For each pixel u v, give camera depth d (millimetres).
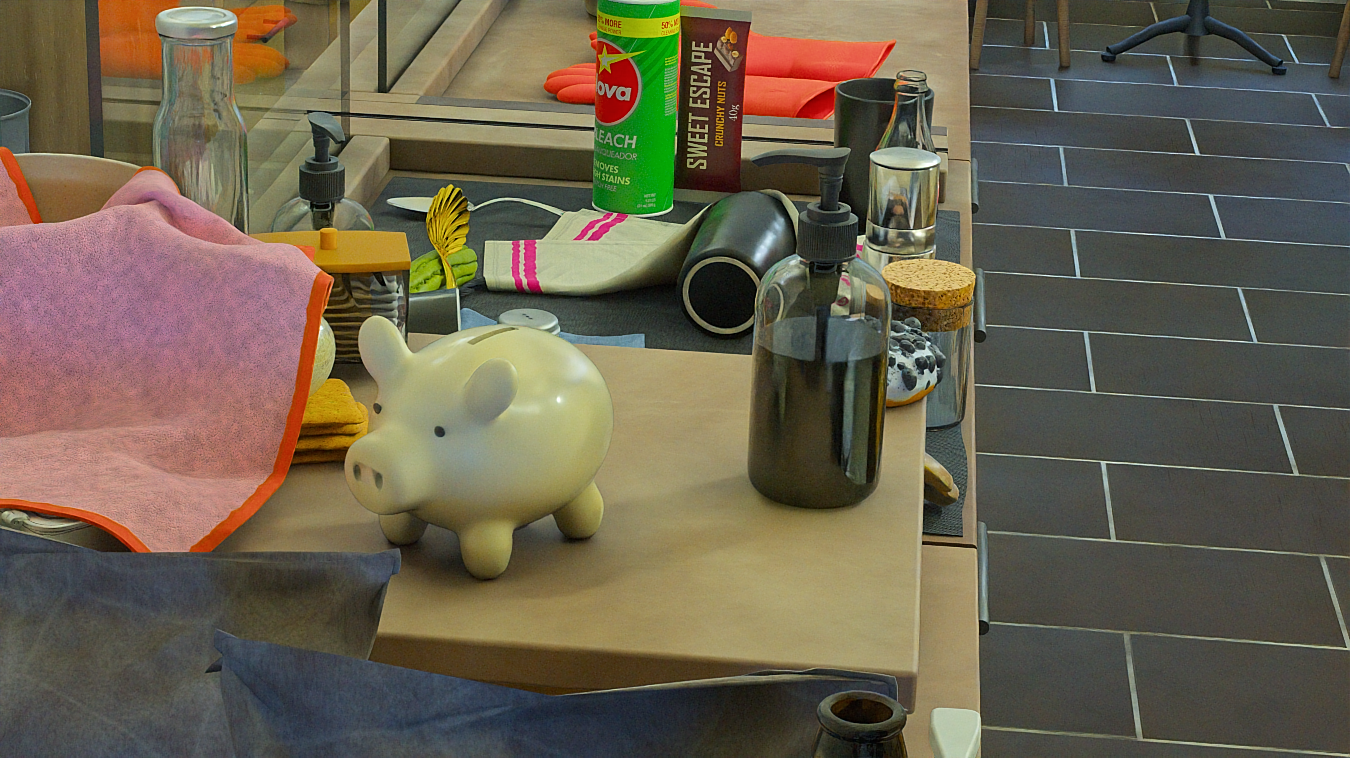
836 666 1224
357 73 2516
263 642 1013
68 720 1103
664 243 2022
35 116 5004
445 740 1024
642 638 1242
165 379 1408
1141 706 3416
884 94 2226
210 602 1118
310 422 1409
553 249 2126
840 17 2937
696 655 1229
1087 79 6453
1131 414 4378
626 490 1404
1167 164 5779
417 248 2123
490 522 1285
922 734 1400
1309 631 3639
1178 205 5495
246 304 1386
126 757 1099
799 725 1009
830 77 2610
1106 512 3996
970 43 6757
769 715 1020
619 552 1331
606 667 1233
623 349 1604
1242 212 5464
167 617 1124
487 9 2799
